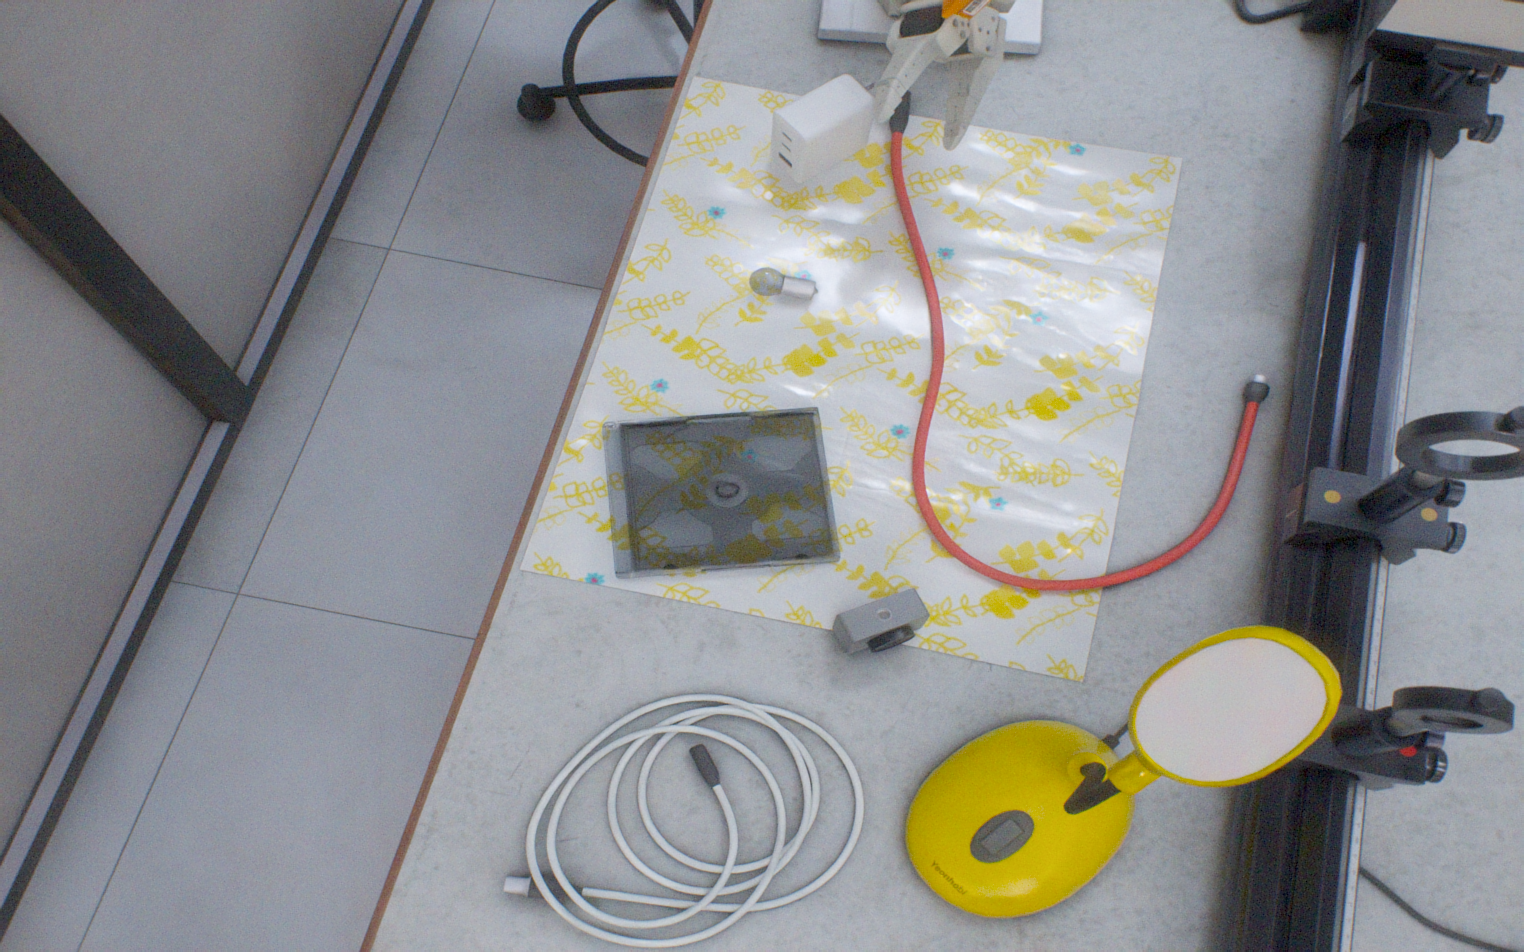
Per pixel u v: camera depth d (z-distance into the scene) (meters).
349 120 2.012
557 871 0.811
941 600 0.896
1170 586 0.904
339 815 1.684
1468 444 0.948
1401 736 0.717
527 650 0.877
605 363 0.954
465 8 2.143
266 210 1.833
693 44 1.058
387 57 2.059
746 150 1.022
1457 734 0.873
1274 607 0.854
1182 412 0.952
